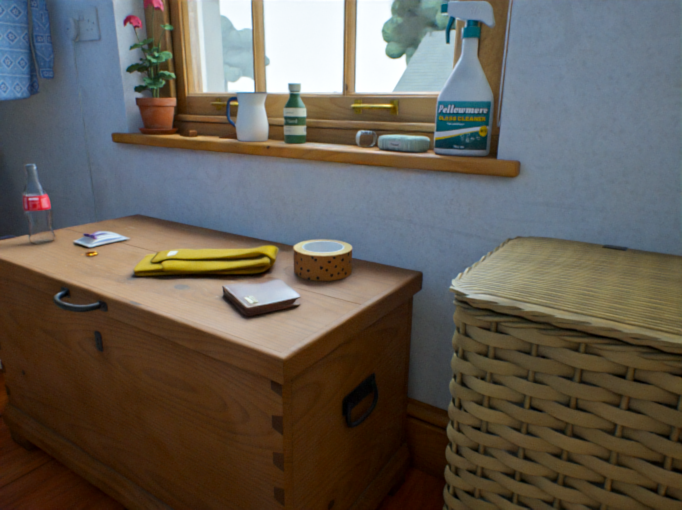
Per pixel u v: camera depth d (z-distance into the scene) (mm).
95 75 1522
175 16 1430
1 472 1157
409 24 1096
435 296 1065
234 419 758
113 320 881
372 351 896
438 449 1130
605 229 855
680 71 750
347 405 841
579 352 530
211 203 1378
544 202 899
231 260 970
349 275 961
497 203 945
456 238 1007
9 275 1029
